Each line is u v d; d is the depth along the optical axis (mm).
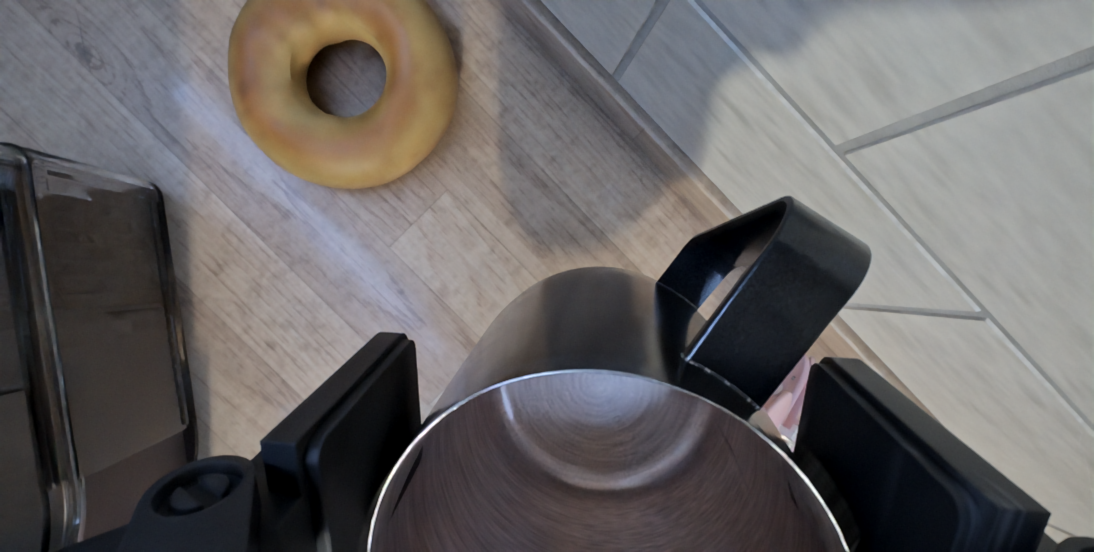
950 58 104
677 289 148
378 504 77
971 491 53
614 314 99
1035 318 139
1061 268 121
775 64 142
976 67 101
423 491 110
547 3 214
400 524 94
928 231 145
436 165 238
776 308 77
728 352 79
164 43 229
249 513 52
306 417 66
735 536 121
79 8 227
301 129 202
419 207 238
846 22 115
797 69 137
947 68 106
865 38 115
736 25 142
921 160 128
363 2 203
